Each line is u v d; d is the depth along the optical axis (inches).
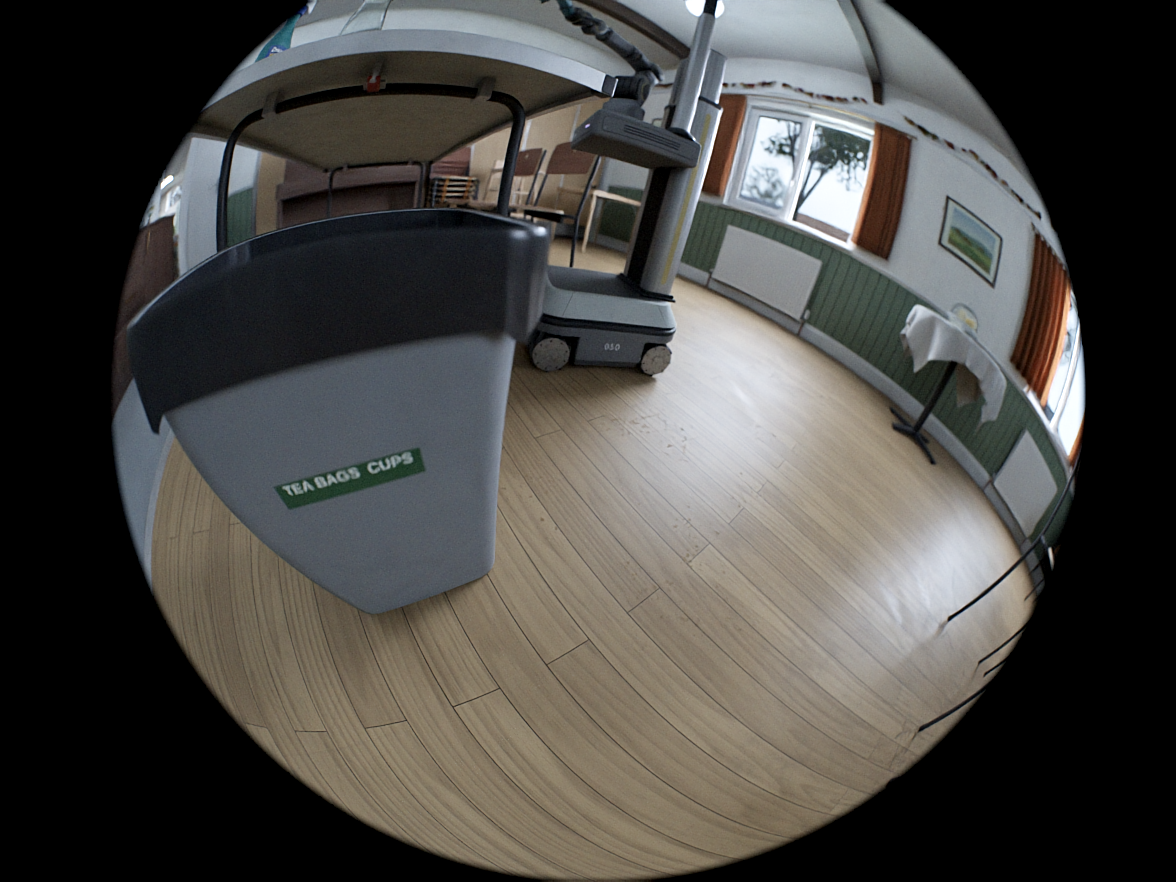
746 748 7.12
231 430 3.11
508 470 22.81
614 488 23.67
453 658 10.71
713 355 52.49
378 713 6.05
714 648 13.60
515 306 6.35
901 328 62.19
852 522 23.93
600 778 6.09
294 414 4.35
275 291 2.81
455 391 7.09
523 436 26.28
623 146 24.02
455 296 5.26
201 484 8.54
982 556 15.66
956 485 34.95
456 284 5.14
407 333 5.01
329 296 3.62
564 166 46.61
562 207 141.72
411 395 6.31
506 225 7.91
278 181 47.38
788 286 89.66
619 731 8.87
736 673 11.99
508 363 8.19
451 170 91.86
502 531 18.39
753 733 8.01
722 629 14.75
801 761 4.77
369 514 7.31
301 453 4.84
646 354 37.73
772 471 29.07
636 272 38.31
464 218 10.93
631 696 10.81
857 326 75.35
